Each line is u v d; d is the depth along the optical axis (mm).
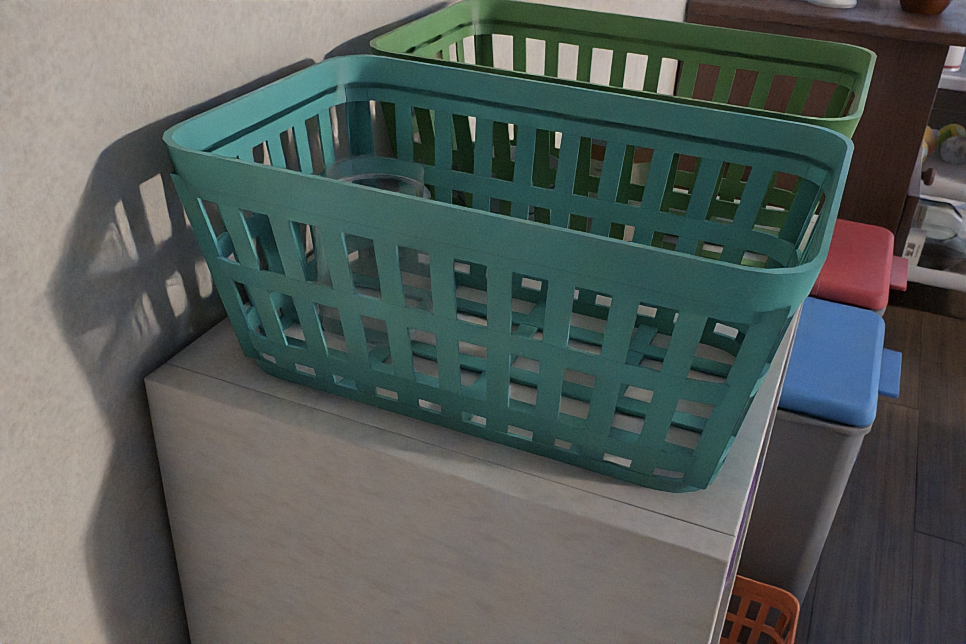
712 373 512
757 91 669
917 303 2472
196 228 454
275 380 492
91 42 411
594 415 416
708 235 520
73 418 456
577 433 427
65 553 473
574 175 540
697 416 473
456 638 486
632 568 414
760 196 503
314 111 543
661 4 1425
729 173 695
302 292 445
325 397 481
